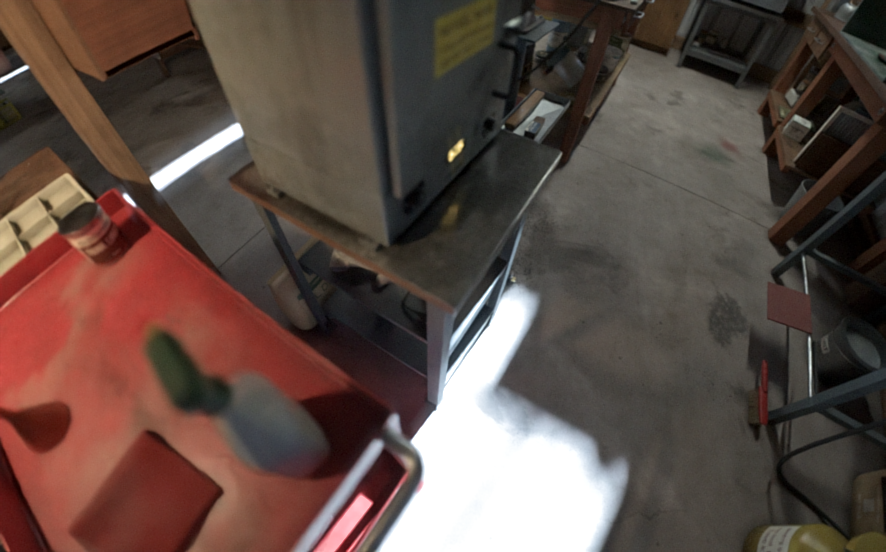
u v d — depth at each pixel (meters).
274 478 0.408
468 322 0.957
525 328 1.406
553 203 1.823
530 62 1.942
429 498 1.056
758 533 0.897
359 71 0.352
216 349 0.509
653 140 2.211
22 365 0.479
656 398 1.225
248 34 0.399
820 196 1.389
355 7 0.296
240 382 0.308
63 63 0.717
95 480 0.390
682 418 1.176
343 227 0.646
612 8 1.285
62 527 0.352
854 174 1.236
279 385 0.479
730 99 2.683
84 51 0.603
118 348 0.505
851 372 1.100
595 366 1.307
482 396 1.250
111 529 0.352
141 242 0.638
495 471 1.101
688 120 2.404
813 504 0.950
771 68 2.919
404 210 0.581
